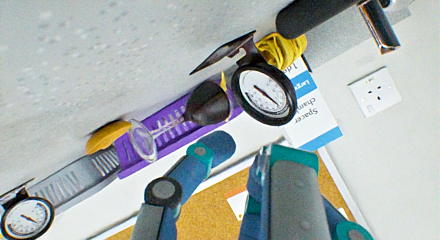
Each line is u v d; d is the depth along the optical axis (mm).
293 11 148
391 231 642
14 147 113
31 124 94
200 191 674
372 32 285
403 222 634
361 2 277
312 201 63
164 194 97
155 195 96
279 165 73
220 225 683
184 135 433
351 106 604
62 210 485
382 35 278
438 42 560
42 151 167
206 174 124
